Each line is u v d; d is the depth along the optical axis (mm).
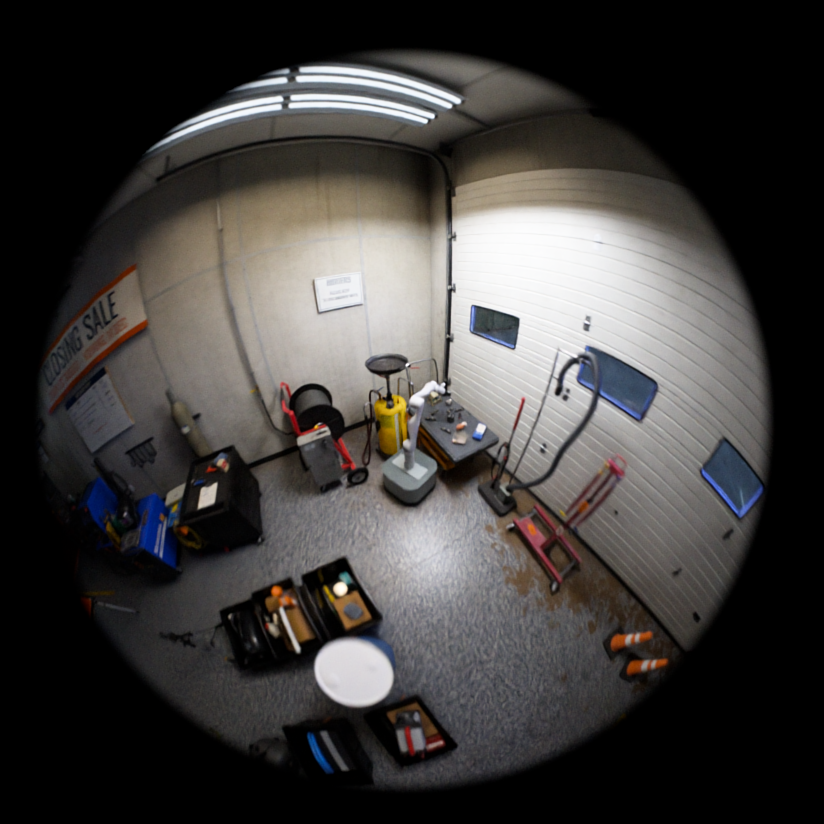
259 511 1859
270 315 1805
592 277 908
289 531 1879
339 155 1062
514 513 1967
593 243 765
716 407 349
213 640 782
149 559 823
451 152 1124
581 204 650
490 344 2037
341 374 2598
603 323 989
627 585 979
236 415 2111
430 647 1067
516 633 1048
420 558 1702
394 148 1183
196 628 797
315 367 2377
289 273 1672
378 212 1681
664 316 565
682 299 400
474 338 2195
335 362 2475
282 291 1739
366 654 666
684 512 576
